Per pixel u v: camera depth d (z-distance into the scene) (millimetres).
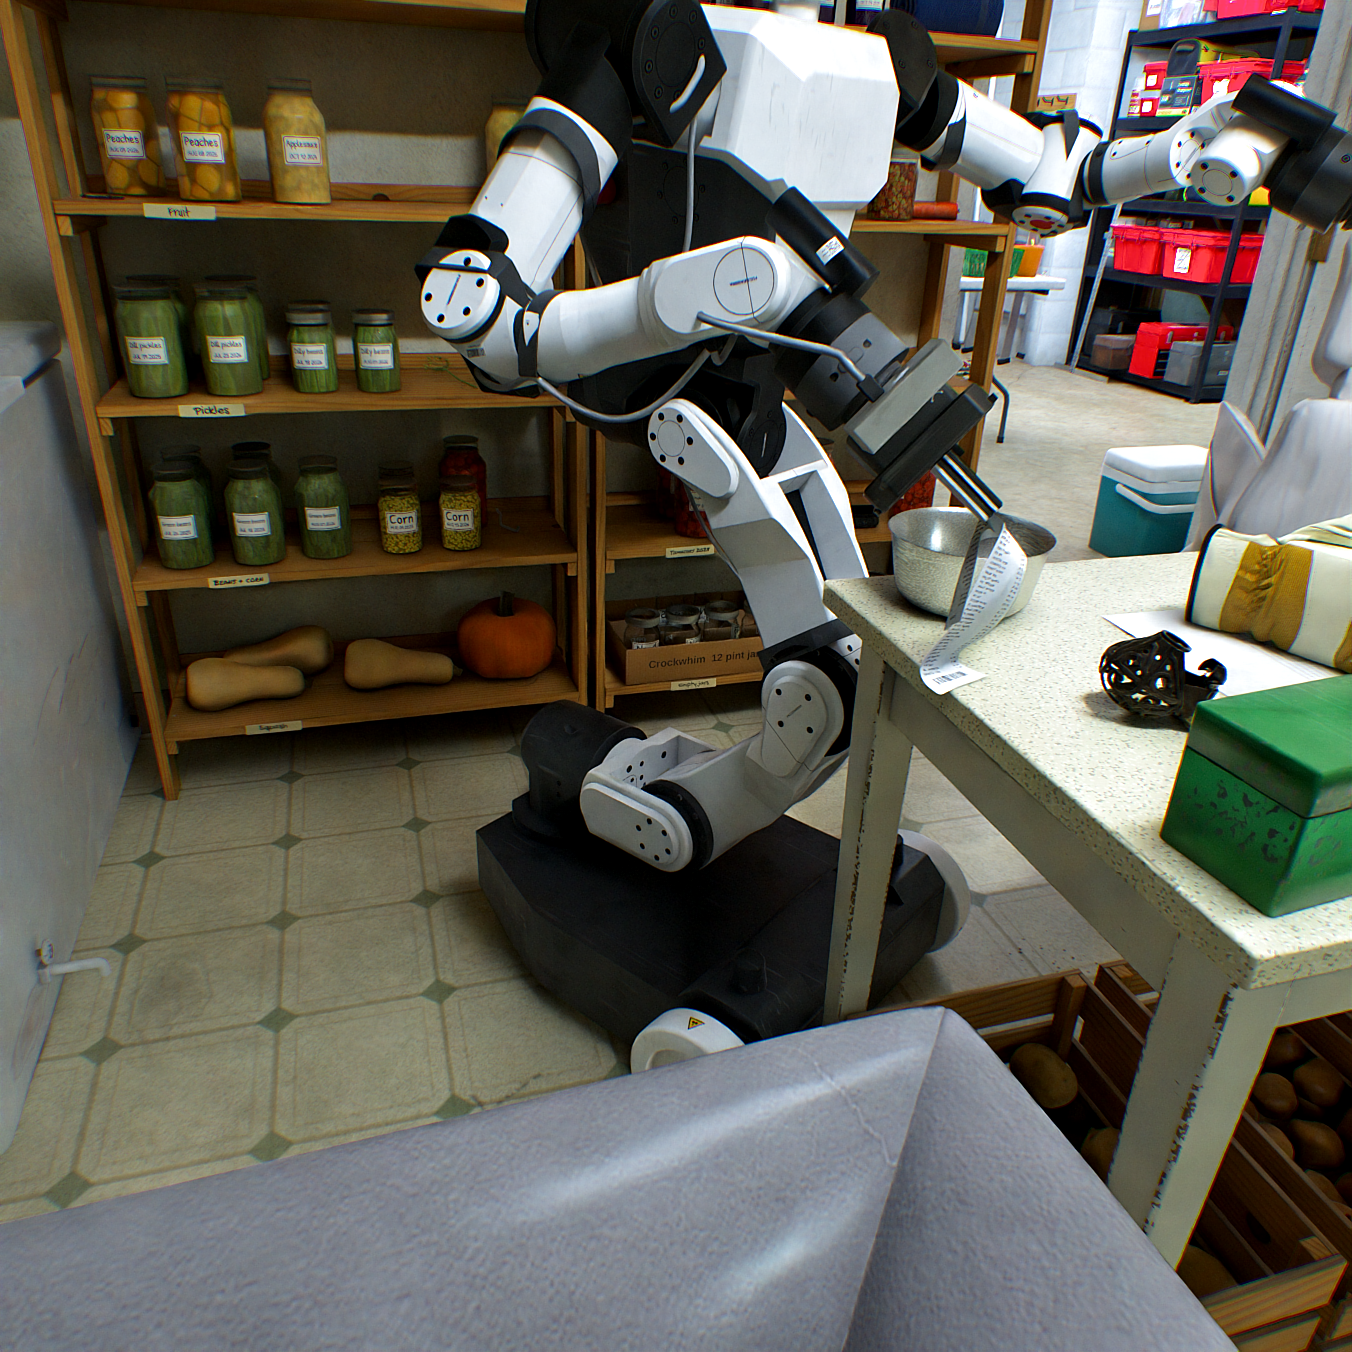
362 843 1914
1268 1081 1365
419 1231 452
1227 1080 696
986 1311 443
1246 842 624
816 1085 529
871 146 1111
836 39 1039
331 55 1821
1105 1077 1321
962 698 862
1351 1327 1071
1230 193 1134
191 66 1771
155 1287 425
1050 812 759
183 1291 425
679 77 931
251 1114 1371
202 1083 1413
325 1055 1464
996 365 6968
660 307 827
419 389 1896
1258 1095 1352
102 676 1902
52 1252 430
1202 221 6487
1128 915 763
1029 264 4535
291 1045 1478
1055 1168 483
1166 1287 432
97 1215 445
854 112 1064
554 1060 1471
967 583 850
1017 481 4349
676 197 1083
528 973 1626
